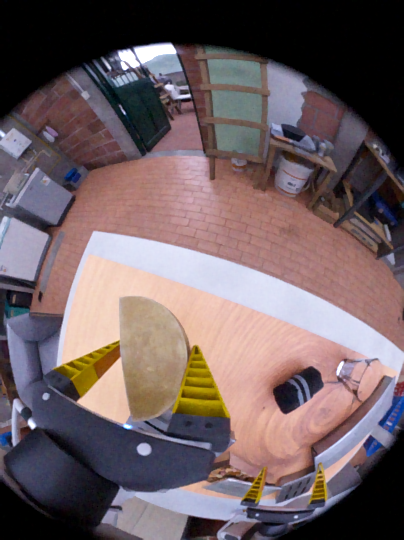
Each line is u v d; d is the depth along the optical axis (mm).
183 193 1173
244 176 1053
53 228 1715
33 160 812
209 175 1137
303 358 211
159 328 141
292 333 224
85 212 1502
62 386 72
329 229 817
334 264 796
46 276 1579
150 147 1356
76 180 1577
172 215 1167
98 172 1626
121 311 157
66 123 569
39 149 777
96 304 329
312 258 857
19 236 1107
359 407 127
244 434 216
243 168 1027
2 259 957
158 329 141
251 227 1000
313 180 802
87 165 1572
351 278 734
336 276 785
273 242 950
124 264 322
